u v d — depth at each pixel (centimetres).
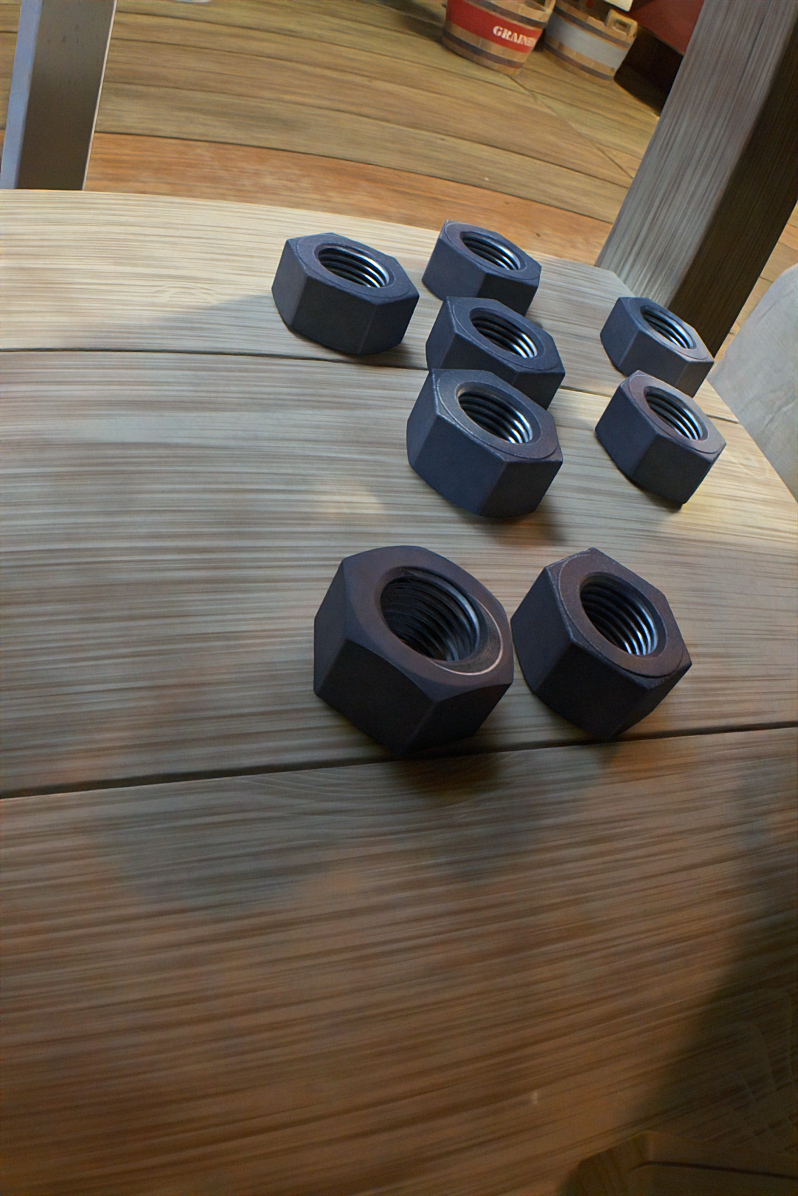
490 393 36.8
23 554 33.2
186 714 30.8
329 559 34.7
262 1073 25.8
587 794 31.2
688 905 29.5
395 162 148.8
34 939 27.0
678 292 47.9
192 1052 25.9
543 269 50.2
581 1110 25.9
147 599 32.8
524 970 27.8
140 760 29.9
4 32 163.8
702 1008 27.8
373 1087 25.8
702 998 27.9
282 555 34.5
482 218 142.2
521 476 35.1
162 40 169.7
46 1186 23.9
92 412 37.2
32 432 36.3
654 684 29.7
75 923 27.3
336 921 28.0
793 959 29.0
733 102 36.4
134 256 43.5
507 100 189.9
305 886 28.5
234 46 173.8
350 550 35.1
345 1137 25.1
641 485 40.0
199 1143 24.8
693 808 31.5
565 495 38.8
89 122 53.1
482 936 28.2
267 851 28.9
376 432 38.8
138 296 41.7
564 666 31.0
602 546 37.5
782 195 40.0
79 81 50.4
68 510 34.4
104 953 27.0
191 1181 24.3
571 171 168.4
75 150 54.9
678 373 42.8
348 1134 25.2
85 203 45.8
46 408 37.0
